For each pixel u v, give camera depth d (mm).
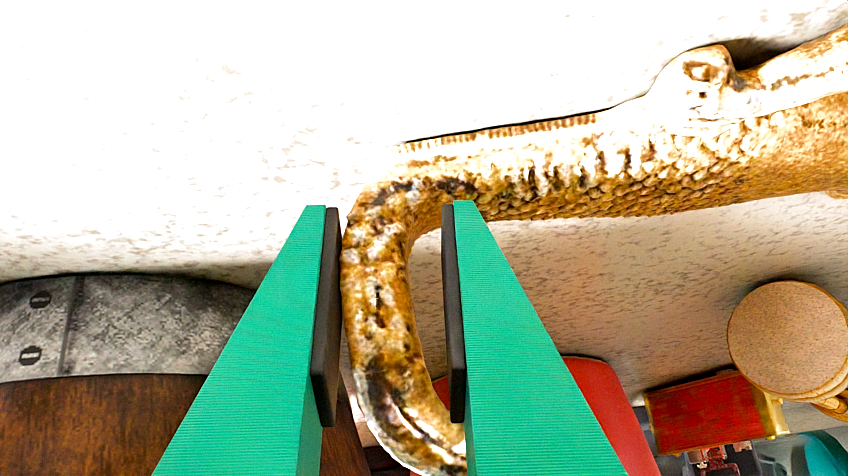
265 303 102
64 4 88
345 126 118
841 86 107
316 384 97
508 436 86
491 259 108
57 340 142
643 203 130
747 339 206
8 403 134
